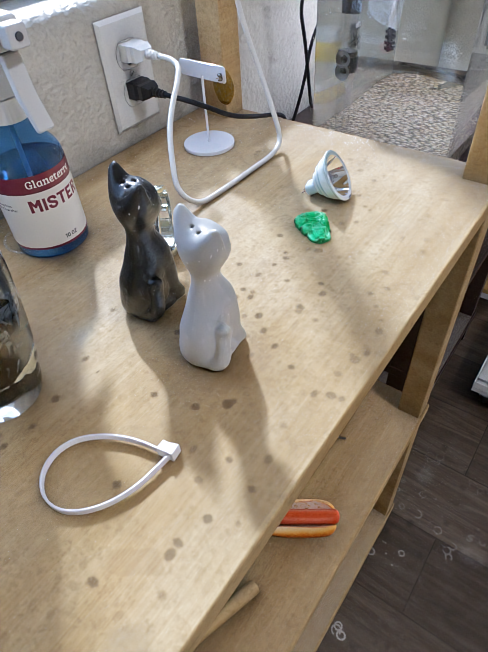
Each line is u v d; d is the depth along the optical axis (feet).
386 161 1.777
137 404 1.086
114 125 1.888
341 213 1.561
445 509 3.717
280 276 1.363
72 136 1.759
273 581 2.048
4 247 1.529
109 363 1.173
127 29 1.752
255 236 1.500
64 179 1.375
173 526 0.892
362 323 1.221
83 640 0.774
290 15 2.502
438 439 4.131
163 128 2.070
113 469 0.978
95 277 1.403
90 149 1.842
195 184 1.735
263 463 0.970
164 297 1.225
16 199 1.331
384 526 3.653
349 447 2.461
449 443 4.100
